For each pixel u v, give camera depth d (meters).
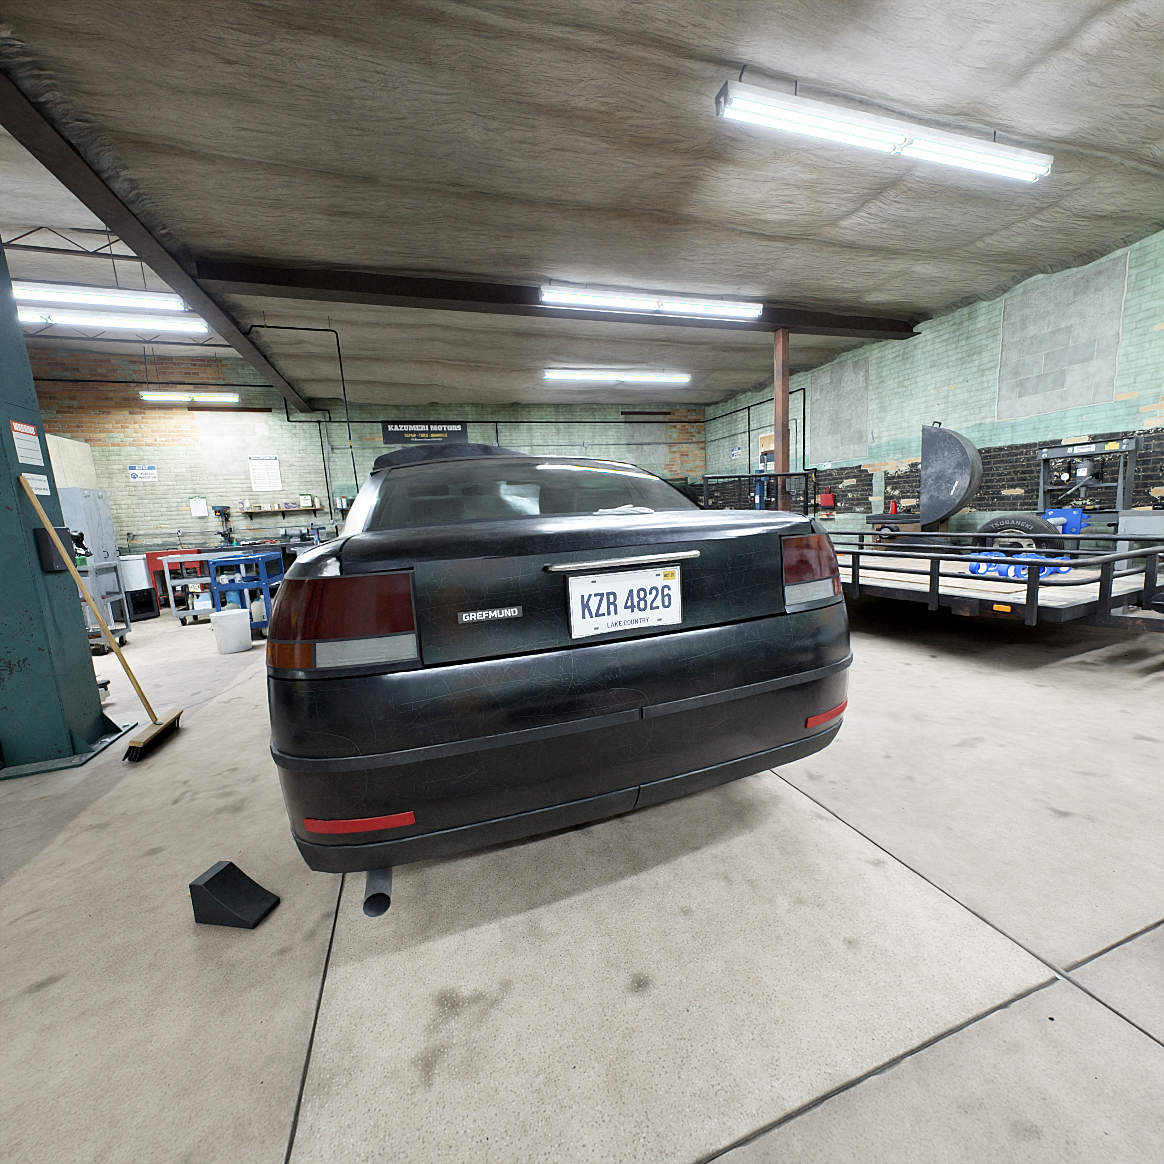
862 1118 0.918
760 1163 0.864
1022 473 5.395
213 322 4.611
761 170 3.222
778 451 5.911
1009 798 1.814
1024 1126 0.899
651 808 1.866
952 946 1.245
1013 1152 0.866
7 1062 1.117
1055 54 2.554
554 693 1.176
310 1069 1.053
